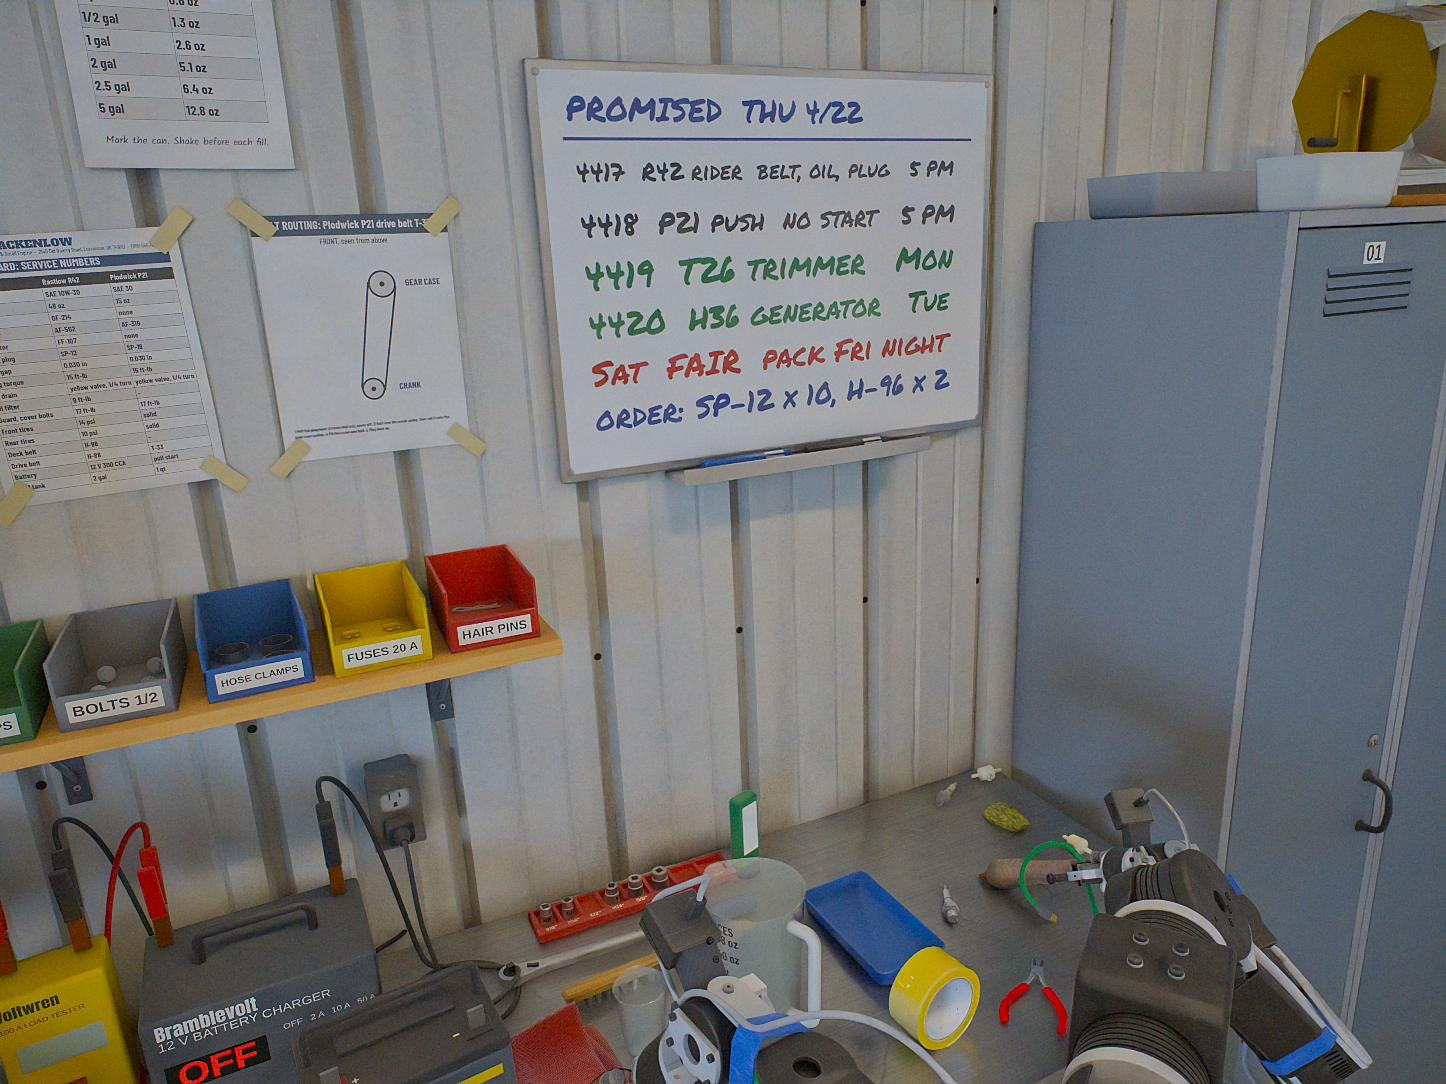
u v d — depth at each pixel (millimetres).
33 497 1101
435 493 1292
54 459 1101
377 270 1196
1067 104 1574
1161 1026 760
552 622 1408
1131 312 1450
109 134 1051
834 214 1428
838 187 1421
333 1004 1149
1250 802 1471
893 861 1573
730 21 1313
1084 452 1576
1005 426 1676
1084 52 1568
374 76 1149
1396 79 1444
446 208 1212
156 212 1105
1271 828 1511
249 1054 1117
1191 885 903
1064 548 1650
